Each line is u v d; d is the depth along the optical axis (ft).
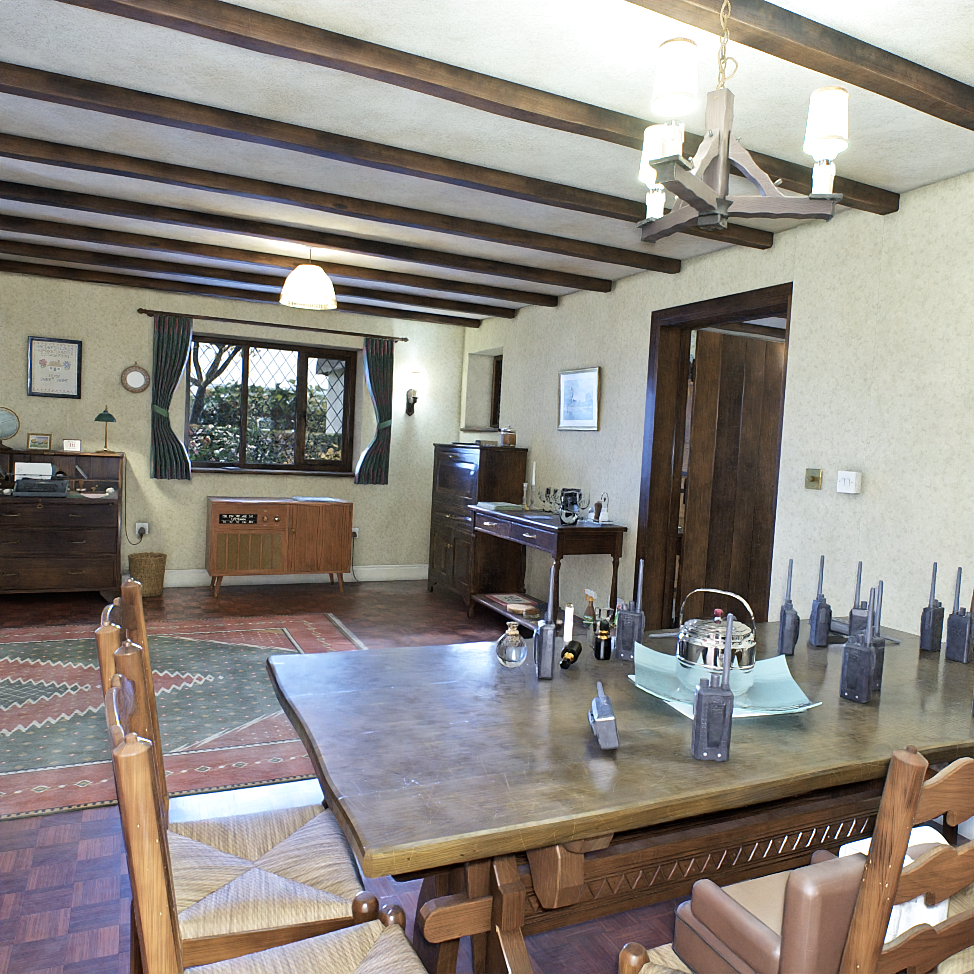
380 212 10.860
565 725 4.374
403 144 8.639
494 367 21.978
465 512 18.272
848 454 9.963
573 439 16.421
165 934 2.414
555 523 14.395
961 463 8.518
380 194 10.483
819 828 5.430
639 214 10.219
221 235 13.157
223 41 6.085
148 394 18.543
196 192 10.794
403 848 2.981
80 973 5.538
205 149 9.093
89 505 16.704
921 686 5.488
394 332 21.096
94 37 6.530
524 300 16.686
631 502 14.464
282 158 9.276
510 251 13.252
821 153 5.016
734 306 12.024
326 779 3.544
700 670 4.897
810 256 10.637
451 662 5.497
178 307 18.678
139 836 2.355
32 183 10.715
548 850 3.763
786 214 5.095
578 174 9.305
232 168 9.720
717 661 4.848
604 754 3.986
